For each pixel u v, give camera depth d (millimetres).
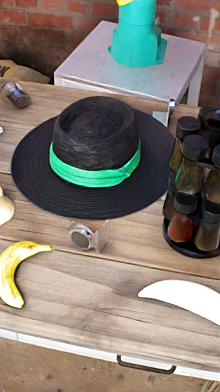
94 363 1973
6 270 974
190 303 932
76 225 1028
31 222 1095
